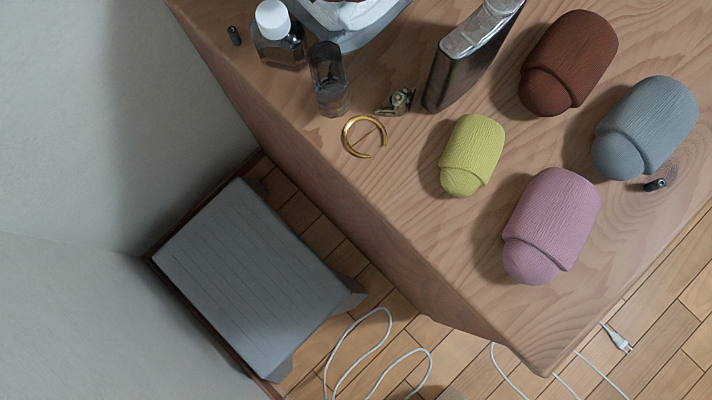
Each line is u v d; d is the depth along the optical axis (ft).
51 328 2.132
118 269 3.390
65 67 1.972
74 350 2.147
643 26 1.708
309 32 1.710
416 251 1.617
